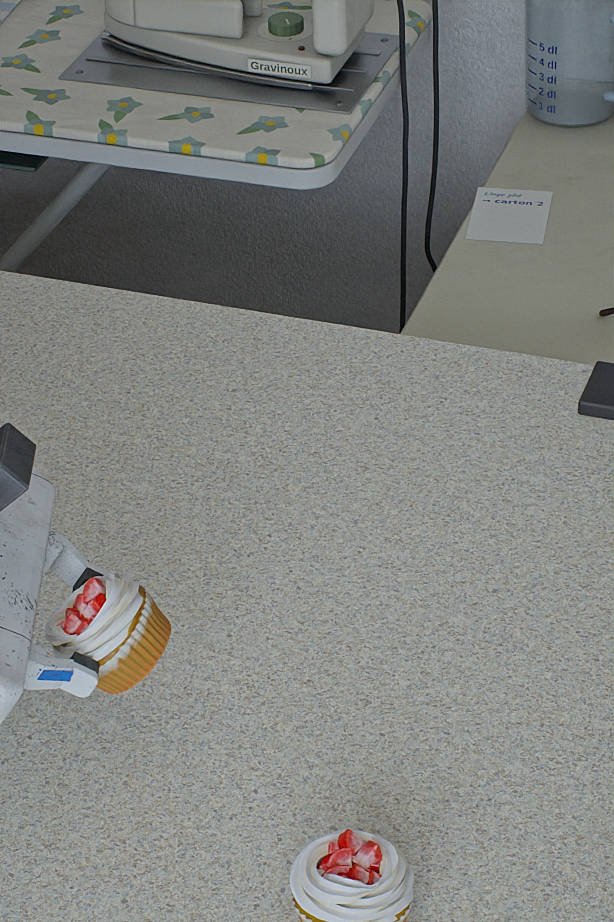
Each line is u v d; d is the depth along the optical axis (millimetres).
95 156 1919
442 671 1355
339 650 1374
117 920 1191
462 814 1251
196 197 2468
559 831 1238
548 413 1587
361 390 1619
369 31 2068
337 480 1526
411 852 1227
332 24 1918
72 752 1303
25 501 1289
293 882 1158
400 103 2317
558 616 1396
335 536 1472
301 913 1157
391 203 2390
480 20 2234
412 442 1562
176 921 1190
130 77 1994
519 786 1269
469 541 1463
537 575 1431
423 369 1641
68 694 1347
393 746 1300
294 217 2441
